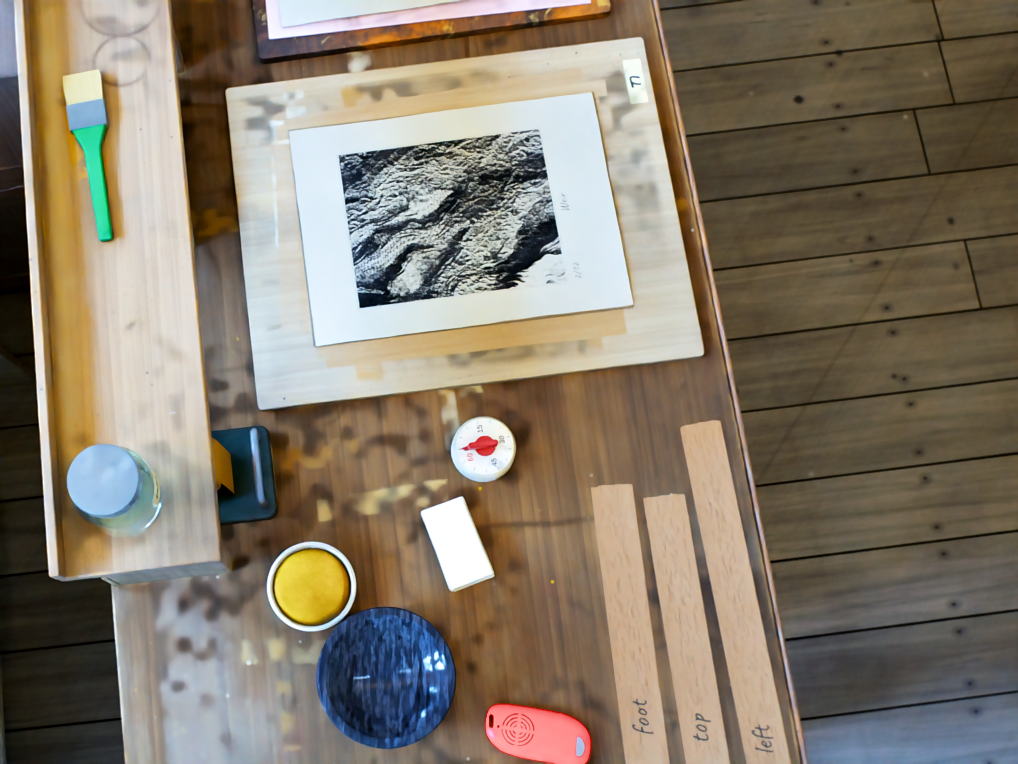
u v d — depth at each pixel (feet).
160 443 4.165
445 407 5.055
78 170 4.409
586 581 4.868
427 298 5.117
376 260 5.167
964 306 8.072
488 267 5.136
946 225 8.208
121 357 4.241
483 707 4.776
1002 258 8.139
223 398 5.107
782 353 8.057
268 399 5.057
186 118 5.405
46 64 4.512
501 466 4.875
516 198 5.201
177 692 4.842
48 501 4.037
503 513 4.945
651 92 5.291
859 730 7.496
